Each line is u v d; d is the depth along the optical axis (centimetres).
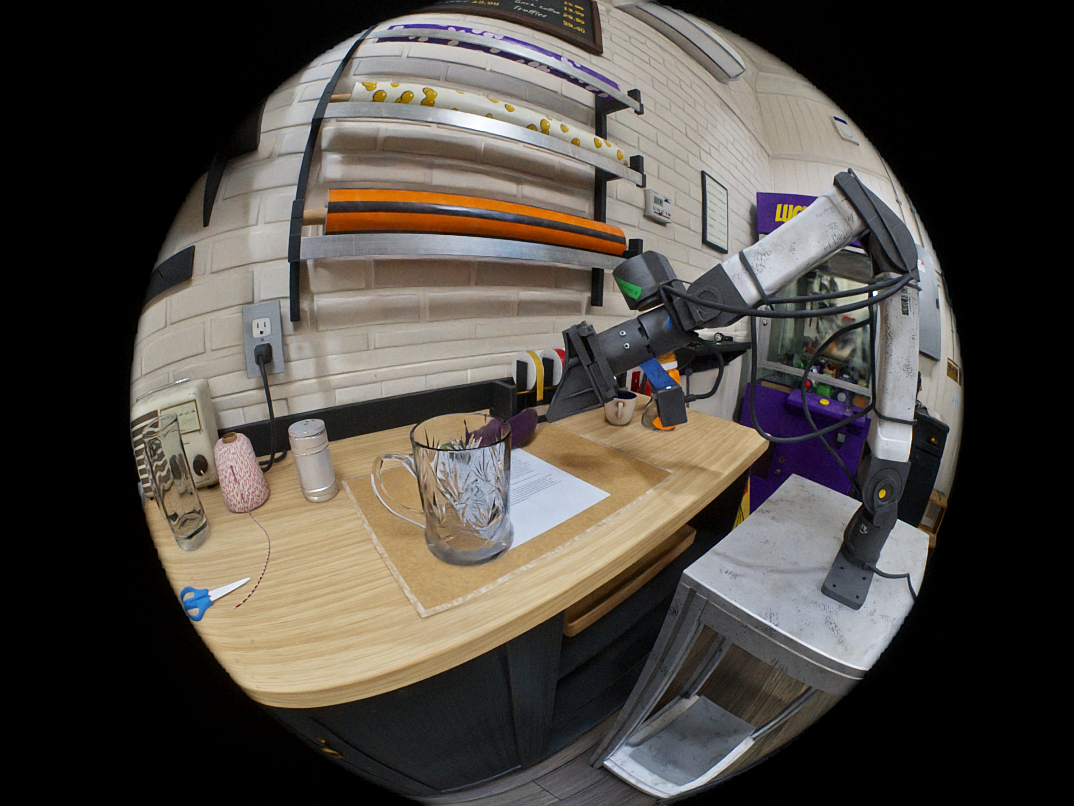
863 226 20.7
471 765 37.9
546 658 36.4
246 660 13.1
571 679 63.8
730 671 89.0
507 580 29.9
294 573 25.8
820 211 24.0
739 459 54.9
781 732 48.9
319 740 15.9
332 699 15.7
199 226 28.5
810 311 21.6
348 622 22.3
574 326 40.7
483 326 72.9
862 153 96.7
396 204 42.2
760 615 25.5
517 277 74.9
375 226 42.0
